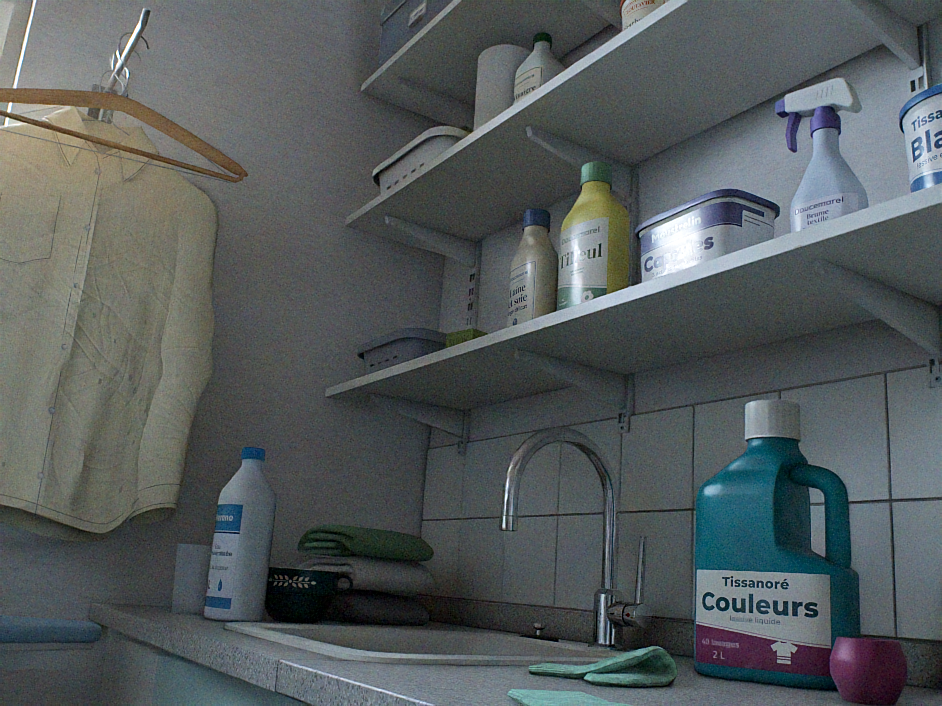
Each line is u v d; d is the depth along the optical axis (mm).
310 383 1778
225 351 1693
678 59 1189
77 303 1435
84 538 1418
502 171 1551
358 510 1788
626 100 1298
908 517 979
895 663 726
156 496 1457
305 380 1773
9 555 1432
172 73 1728
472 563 1672
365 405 1837
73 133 1355
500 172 1555
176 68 1734
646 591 1288
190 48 1757
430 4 1741
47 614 1448
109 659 1444
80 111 1515
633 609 1186
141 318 1496
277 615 1342
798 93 1024
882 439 1024
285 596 1333
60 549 1476
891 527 996
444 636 1300
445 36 1700
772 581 875
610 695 689
